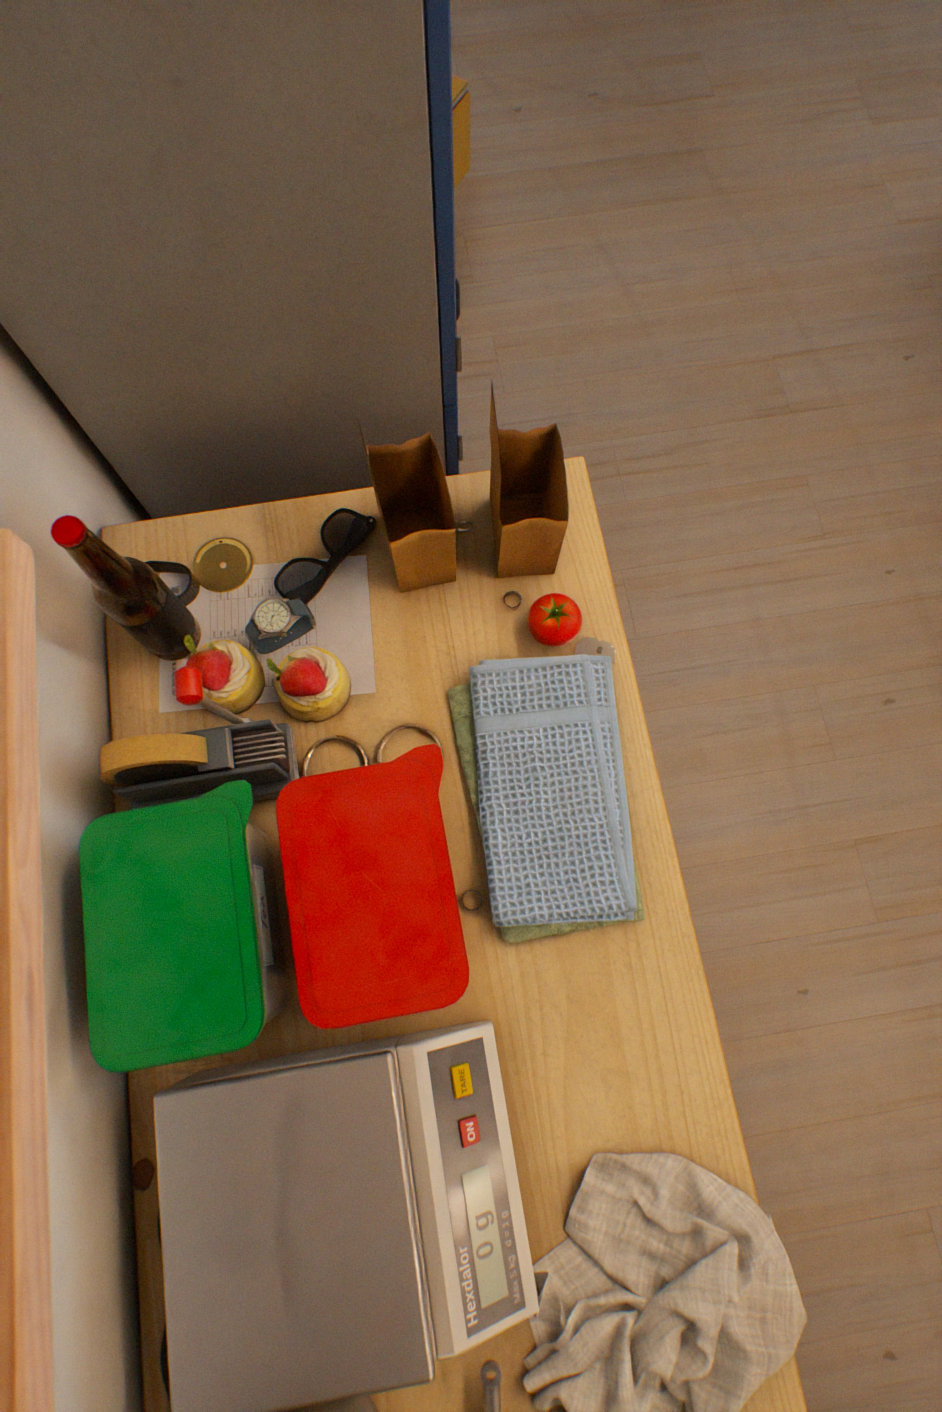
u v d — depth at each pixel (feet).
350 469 3.179
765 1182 4.930
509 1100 2.351
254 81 1.719
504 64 7.405
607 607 2.768
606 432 6.354
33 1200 0.848
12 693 0.975
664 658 5.845
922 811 5.538
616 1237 2.226
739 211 6.938
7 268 2.058
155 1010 1.981
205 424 2.773
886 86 7.315
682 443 6.325
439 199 2.077
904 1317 4.736
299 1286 1.913
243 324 2.367
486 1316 2.024
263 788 2.503
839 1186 4.922
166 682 2.699
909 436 6.334
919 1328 4.721
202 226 2.033
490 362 6.534
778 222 6.905
